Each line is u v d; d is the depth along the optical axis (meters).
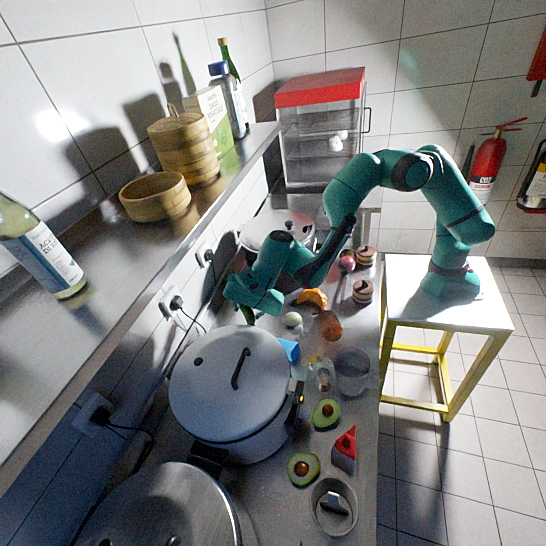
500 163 1.698
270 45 1.741
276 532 0.711
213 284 1.301
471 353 1.819
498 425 1.509
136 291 0.482
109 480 0.776
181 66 0.979
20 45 0.537
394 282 1.238
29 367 0.397
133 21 0.776
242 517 0.636
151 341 0.939
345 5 1.529
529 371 1.681
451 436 1.508
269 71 1.768
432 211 2.151
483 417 1.548
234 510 0.586
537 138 1.679
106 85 0.714
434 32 1.503
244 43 1.418
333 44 1.653
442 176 0.823
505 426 1.501
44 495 0.643
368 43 1.606
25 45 0.545
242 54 1.406
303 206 1.649
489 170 1.720
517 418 1.519
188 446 0.896
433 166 0.784
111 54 0.721
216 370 0.778
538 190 1.709
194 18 1.029
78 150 0.658
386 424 1.603
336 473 0.779
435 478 1.392
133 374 0.873
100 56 0.693
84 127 0.667
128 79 0.775
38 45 0.565
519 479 1.337
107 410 0.766
